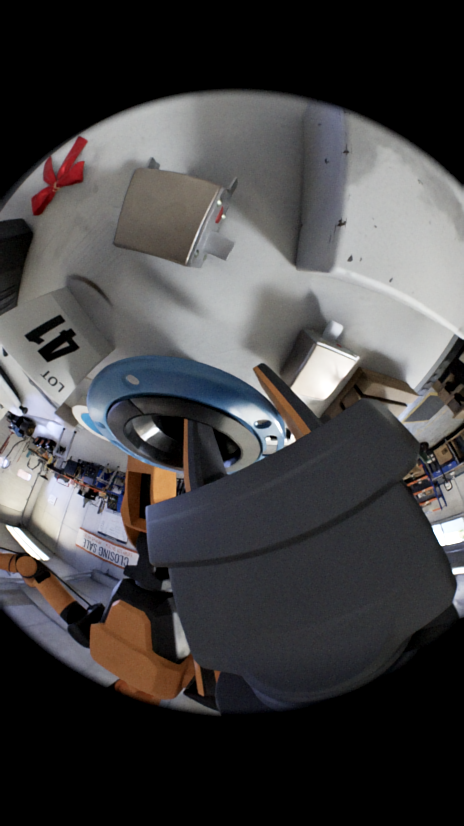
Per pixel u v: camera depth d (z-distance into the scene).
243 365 0.137
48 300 0.055
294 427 0.061
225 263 0.076
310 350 0.093
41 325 0.054
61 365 0.071
